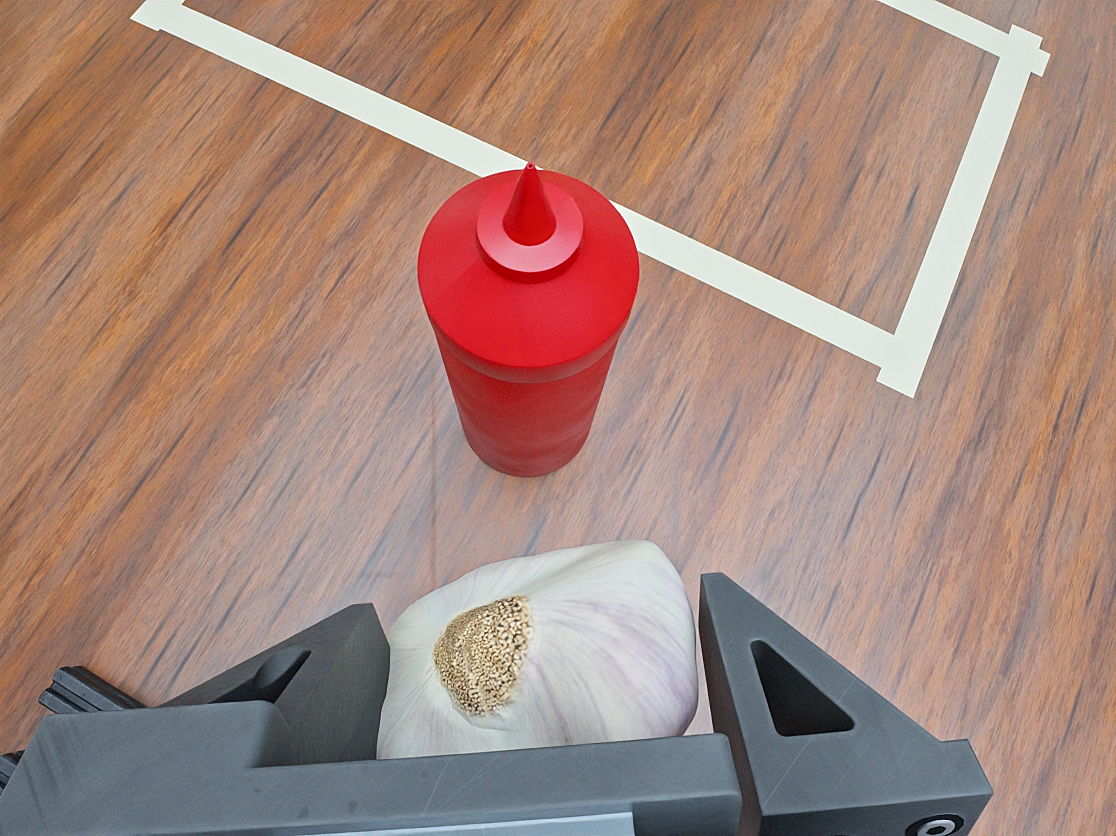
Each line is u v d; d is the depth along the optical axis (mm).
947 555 420
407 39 509
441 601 147
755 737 107
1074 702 399
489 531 414
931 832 102
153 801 81
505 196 235
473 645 127
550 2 524
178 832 78
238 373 434
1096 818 382
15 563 398
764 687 127
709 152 492
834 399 445
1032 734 393
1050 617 412
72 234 456
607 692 116
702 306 459
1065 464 439
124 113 483
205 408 427
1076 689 401
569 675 119
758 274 467
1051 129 511
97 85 489
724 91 507
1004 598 414
